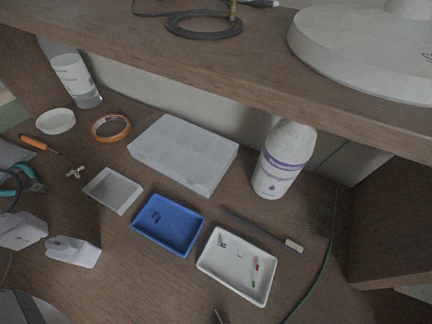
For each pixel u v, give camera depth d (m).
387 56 0.114
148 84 0.516
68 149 0.430
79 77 0.456
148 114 0.515
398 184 0.270
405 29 0.127
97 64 0.562
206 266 0.292
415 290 0.279
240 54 0.151
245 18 0.207
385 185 0.297
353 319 0.261
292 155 0.264
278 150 0.271
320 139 0.384
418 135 0.100
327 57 0.126
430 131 0.100
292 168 0.282
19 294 0.142
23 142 0.438
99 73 0.589
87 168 0.400
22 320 0.119
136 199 0.360
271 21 0.204
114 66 0.532
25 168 0.380
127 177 0.389
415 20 0.130
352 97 0.118
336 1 0.239
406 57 0.113
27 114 0.521
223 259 0.299
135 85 0.546
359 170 0.391
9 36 0.380
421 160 0.107
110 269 0.287
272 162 0.289
